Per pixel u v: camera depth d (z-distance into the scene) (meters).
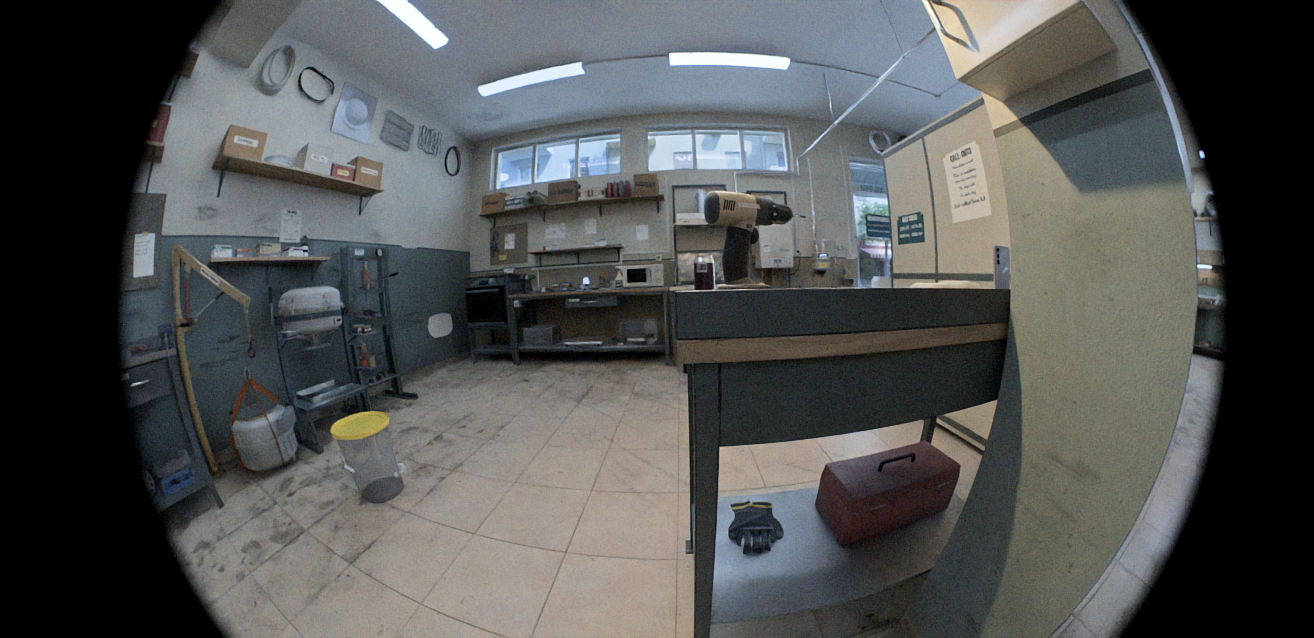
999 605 0.198
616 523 1.084
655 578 0.805
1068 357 0.225
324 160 1.338
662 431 1.919
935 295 0.370
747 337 0.386
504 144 3.839
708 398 0.404
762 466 1.457
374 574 0.539
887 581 0.471
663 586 0.770
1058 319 0.248
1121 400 0.114
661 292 3.399
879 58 2.110
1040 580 0.144
